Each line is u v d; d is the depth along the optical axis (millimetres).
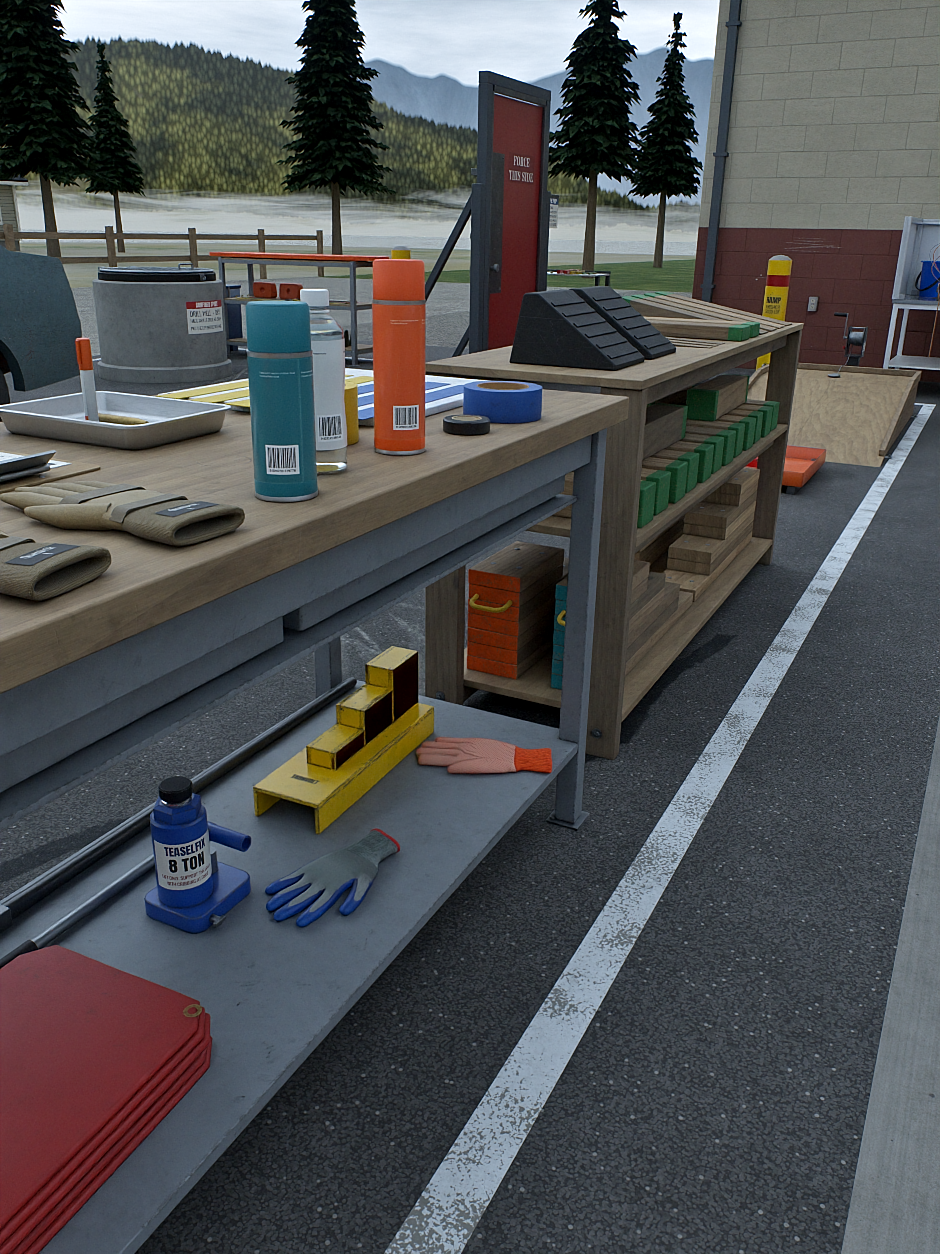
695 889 1872
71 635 752
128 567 848
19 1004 1205
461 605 2405
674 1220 1241
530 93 7328
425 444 1363
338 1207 1250
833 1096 1425
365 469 1213
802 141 8603
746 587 3499
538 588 2518
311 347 1122
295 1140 1340
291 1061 1220
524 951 1702
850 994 1618
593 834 2038
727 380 3267
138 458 1249
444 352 10245
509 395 1506
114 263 20695
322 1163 1308
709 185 9051
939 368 7704
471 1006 1579
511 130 7226
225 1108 1153
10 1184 979
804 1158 1328
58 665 746
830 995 1615
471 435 1428
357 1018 1550
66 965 1270
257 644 1090
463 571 2381
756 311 9203
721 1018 1563
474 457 1295
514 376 2128
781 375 3509
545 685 2468
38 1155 1010
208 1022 1217
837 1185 1291
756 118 8709
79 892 1523
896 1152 1339
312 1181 1283
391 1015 1557
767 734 2463
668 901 1837
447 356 9917
